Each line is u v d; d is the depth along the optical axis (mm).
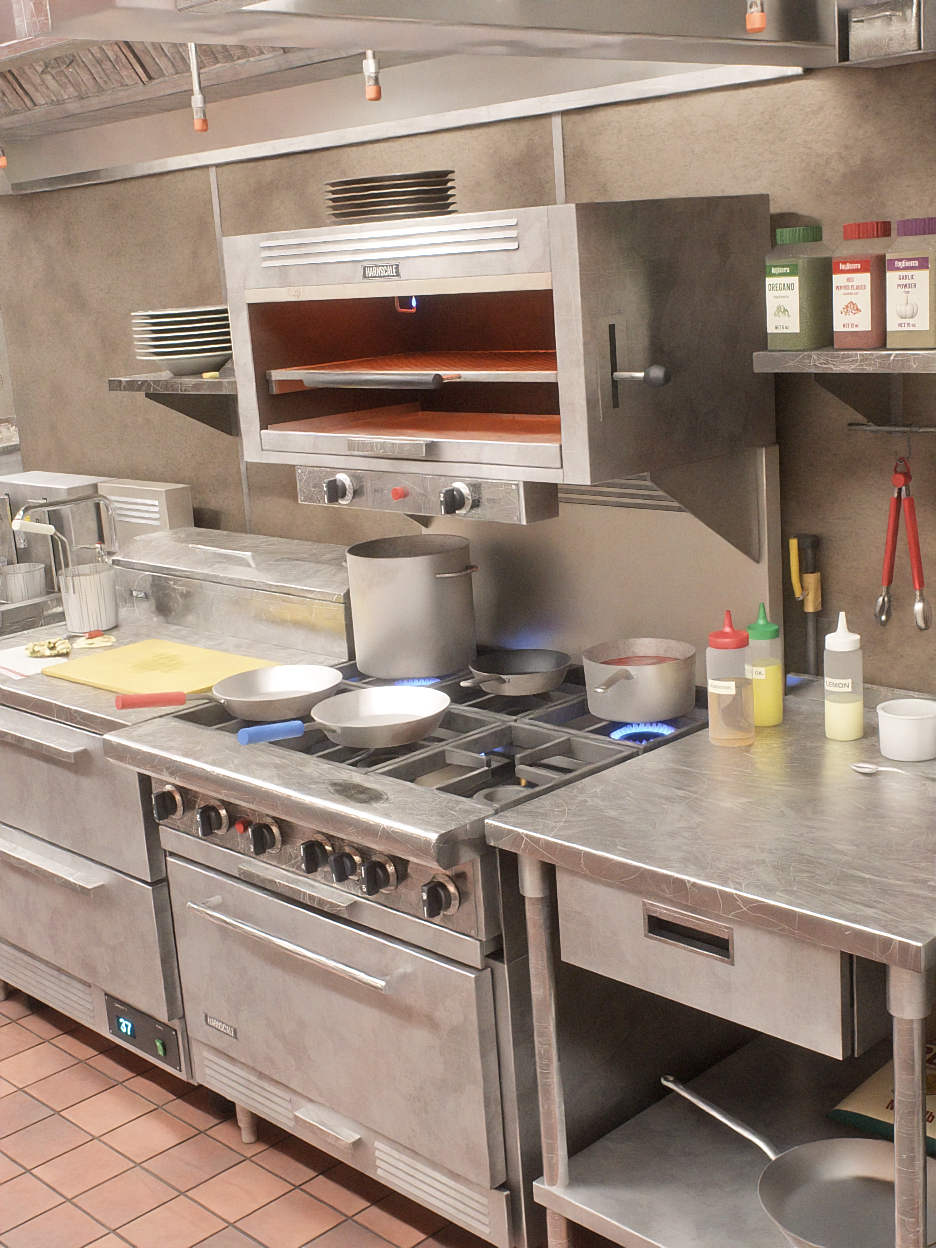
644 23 2074
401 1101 2693
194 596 3777
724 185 2874
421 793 2532
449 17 1841
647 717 2797
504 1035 2526
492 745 2825
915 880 2055
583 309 2439
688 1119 2683
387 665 3205
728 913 2079
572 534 3172
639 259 2516
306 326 3134
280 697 3130
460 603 3213
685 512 2955
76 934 3404
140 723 3043
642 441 2573
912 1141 1993
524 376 2583
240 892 2918
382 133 3431
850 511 2829
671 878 2138
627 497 3044
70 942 3433
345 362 3179
